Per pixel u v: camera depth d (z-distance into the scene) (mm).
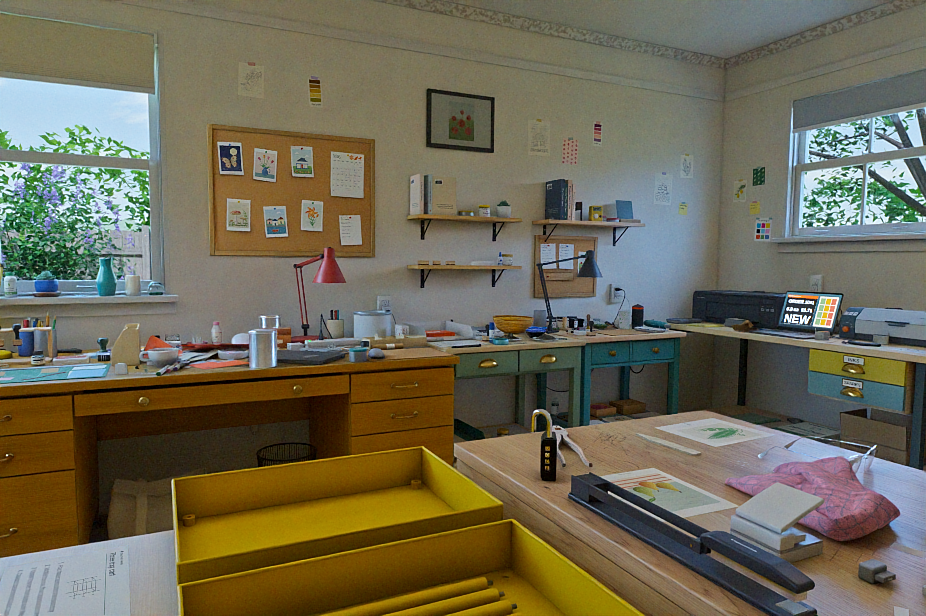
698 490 943
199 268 2894
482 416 3608
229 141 2898
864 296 3432
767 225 3965
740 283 4162
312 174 3070
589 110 3769
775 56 3882
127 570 848
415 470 1142
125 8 2689
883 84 3302
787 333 3160
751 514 748
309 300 3126
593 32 3679
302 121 3045
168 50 2772
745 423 1341
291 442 2921
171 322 2860
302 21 2993
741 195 4135
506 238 3587
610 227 3903
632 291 4019
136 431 2741
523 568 829
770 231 3947
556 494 923
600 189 3848
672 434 1250
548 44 3611
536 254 3662
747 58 4039
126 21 2694
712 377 4389
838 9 3335
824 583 672
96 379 2026
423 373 2519
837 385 2814
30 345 2482
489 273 3557
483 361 2874
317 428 2926
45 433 1971
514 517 982
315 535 927
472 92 3426
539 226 3677
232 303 2969
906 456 2829
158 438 2873
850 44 3463
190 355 2402
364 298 3248
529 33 3551
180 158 2825
